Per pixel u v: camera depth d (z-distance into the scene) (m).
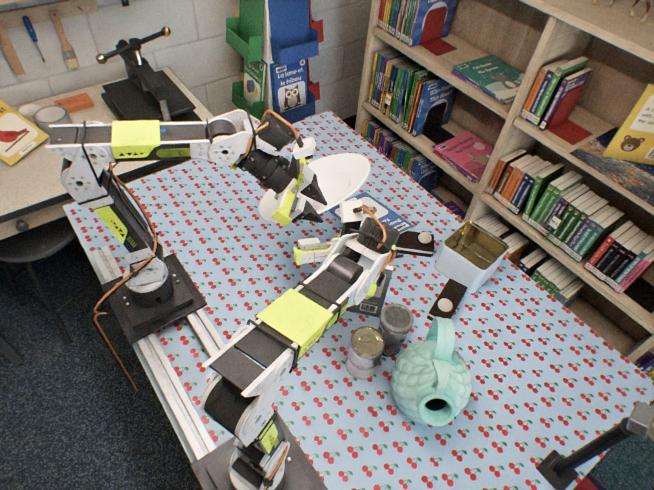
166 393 0.948
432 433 0.971
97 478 1.529
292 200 0.872
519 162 1.774
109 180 0.831
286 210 0.846
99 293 1.996
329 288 0.642
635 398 1.054
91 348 1.828
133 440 1.614
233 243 1.274
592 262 1.636
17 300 1.947
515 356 1.104
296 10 1.646
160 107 1.553
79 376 1.751
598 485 1.612
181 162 1.601
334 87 2.578
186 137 0.783
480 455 0.948
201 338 1.034
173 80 1.826
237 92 1.945
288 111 1.850
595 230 1.578
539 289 1.242
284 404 0.990
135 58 1.498
